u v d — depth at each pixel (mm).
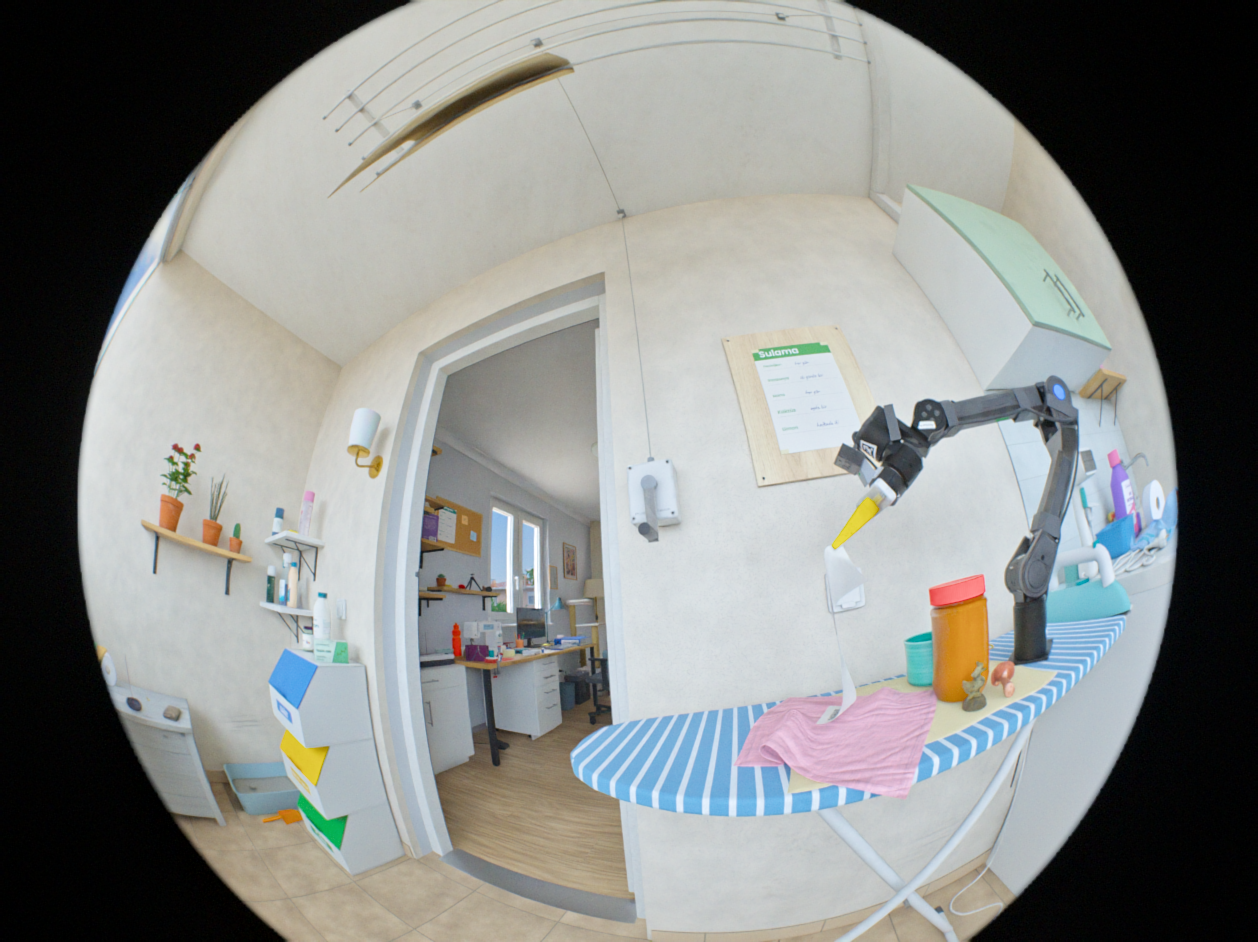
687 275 930
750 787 229
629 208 1095
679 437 785
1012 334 361
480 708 2540
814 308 771
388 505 1101
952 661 249
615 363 901
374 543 1031
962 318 538
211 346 648
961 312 532
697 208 1043
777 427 709
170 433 475
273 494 1192
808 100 457
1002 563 459
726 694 606
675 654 659
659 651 670
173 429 493
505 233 1143
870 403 654
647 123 692
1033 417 249
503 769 1716
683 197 1038
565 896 614
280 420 1232
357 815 576
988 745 131
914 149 456
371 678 889
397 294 1306
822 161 736
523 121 629
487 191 912
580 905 570
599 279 1083
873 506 398
